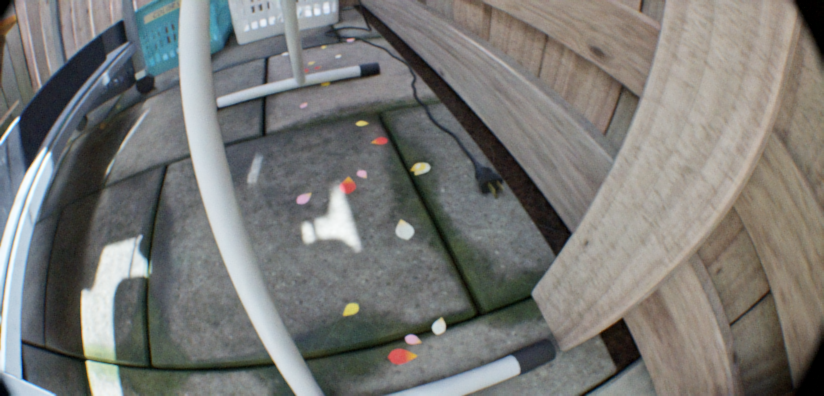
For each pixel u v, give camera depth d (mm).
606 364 276
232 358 290
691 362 181
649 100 144
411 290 357
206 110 165
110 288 322
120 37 634
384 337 320
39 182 204
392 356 303
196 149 167
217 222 179
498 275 368
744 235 149
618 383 255
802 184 53
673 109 127
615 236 204
